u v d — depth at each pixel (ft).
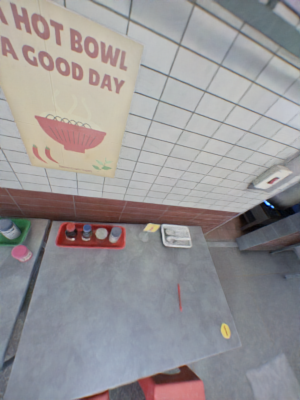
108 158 1.573
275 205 6.362
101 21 0.806
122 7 0.773
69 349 1.622
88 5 0.759
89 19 0.788
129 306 2.022
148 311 2.059
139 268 2.350
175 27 0.848
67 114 1.172
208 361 3.817
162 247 2.688
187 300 2.304
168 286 2.333
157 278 2.350
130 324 1.915
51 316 1.723
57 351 1.586
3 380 2.697
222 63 1.004
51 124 1.225
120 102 1.134
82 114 1.182
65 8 0.752
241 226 7.271
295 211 6.830
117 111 1.187
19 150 1.415
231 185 2.223
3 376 2.721
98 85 1.032
